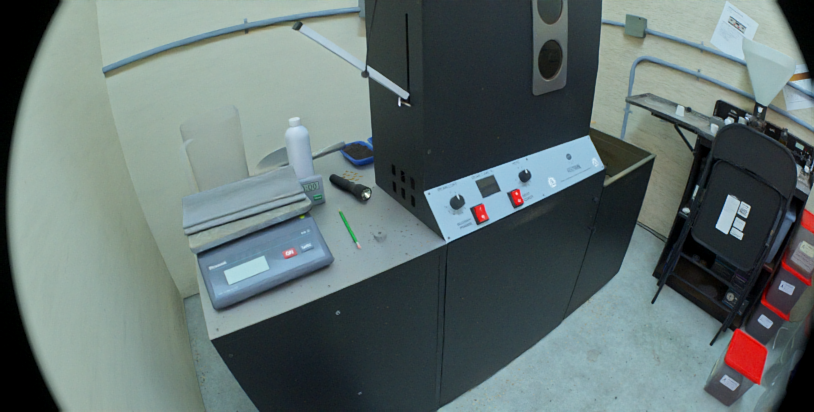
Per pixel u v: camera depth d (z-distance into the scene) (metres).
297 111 1.592
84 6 0.687
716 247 1.255
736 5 1.090
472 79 0.728
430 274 0.791
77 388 0.353
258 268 0.640
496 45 0.721
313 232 0.714
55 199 0.492
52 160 0.498
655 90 1.756
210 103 1.336
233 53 1.299
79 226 0.603
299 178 0.934
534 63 0.803
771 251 1.060
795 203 1.017
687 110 1.430
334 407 0.825
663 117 1.436
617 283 1.698
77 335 0.436
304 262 0.677
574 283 1.345
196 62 1.220
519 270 1.016
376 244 0.774
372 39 0.772
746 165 1.080
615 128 2.098
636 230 2.081
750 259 1.100
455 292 0.878
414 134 0.752
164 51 1.112
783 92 1.034
